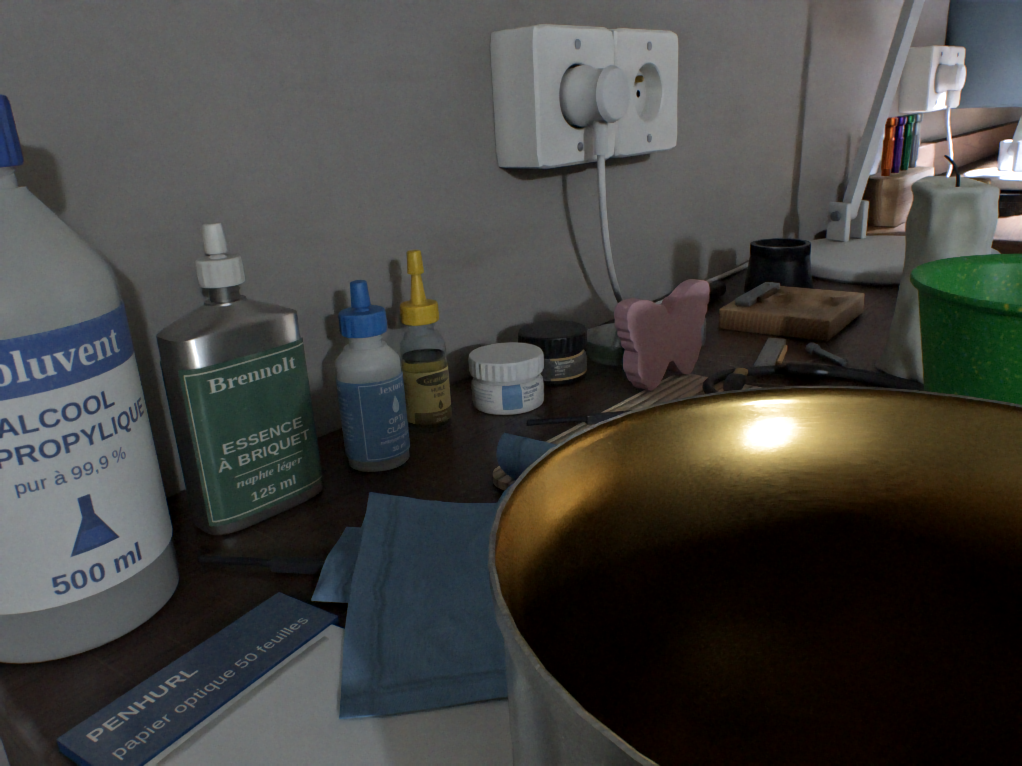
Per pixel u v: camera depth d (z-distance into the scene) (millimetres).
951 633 142
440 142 477
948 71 1070
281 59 389
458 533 317
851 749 159
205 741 222
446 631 259
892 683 150
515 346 473
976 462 131
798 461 142
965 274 285
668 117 594
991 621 136
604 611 136
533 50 473
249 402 333
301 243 416
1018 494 128
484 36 489
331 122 417
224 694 238
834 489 143
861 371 473
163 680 246
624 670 145
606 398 470
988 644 138
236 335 323
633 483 135
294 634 264
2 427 237
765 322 572
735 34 722
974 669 141
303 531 339
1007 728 139
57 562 254
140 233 353
